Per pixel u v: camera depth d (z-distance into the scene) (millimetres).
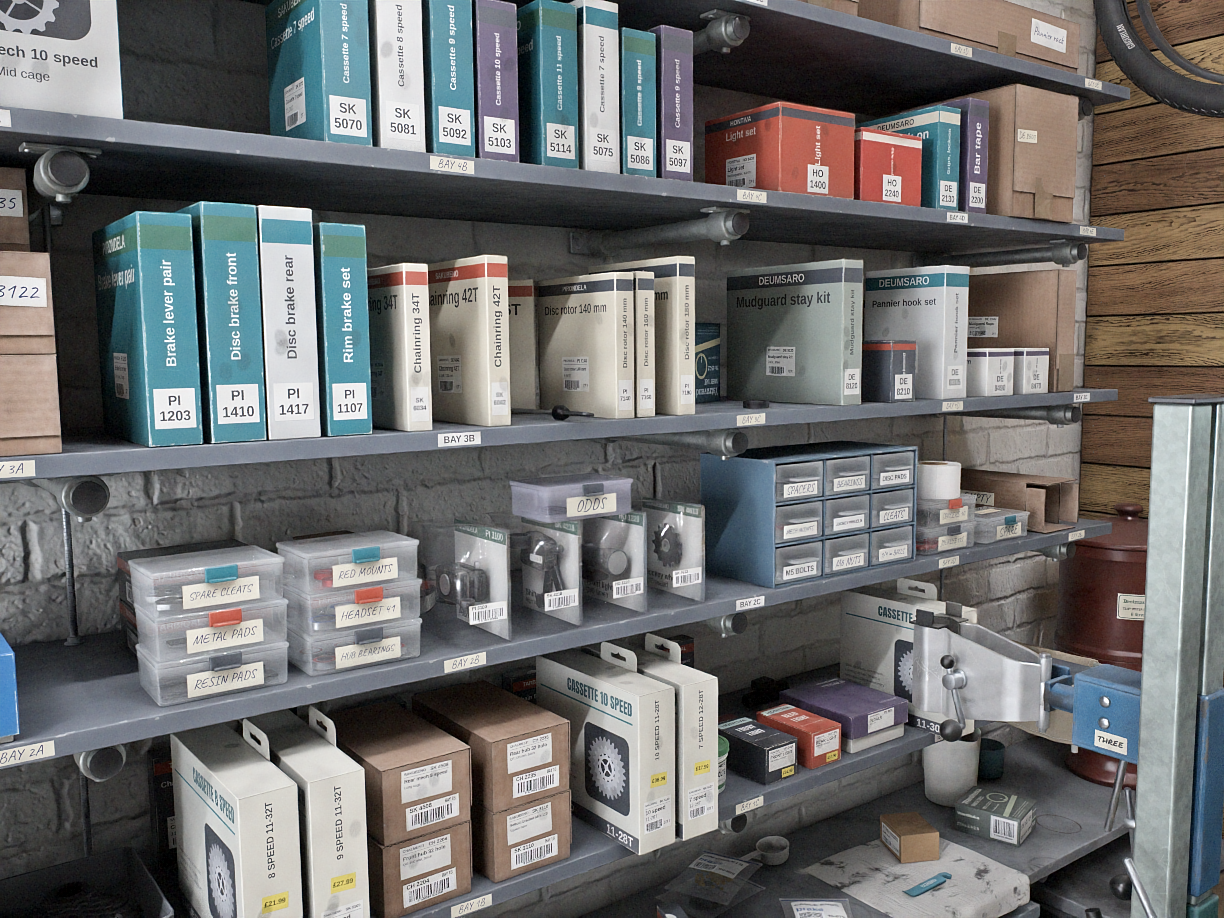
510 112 1124
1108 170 2362
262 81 1295
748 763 1475
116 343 1014
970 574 2246
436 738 1186
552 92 1153
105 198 1203
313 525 1380
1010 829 1906
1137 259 2325
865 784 2094
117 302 997
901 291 1643
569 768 1244
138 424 963
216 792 1013
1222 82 2055
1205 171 2198
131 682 1047
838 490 1482
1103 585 2100
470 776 1164
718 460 1489
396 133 1050
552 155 1160
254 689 1021
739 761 1490
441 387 1223
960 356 1617
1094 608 2117
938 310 1592
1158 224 2283
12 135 861
